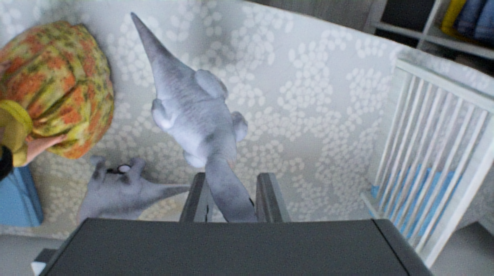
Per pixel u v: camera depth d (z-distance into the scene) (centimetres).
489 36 67.8
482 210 50.8
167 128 18.2
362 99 33.0
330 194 40.3
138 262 6.0
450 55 83.6
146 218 37.1
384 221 7.7
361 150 37.0
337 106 32.9
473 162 21.4
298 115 32.7
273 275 5.9
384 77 31.9
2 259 34.7
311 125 33.7
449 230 24.8
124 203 27.6
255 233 7.2
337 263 6.2
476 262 56.6
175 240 6.8
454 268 53.7
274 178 13.2
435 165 25.8
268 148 34.4
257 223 7.6
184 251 6.4
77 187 32.9
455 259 56.3
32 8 22.3
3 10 22.0
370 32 115.3
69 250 6.1
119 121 29.5
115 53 25.8
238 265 6.1
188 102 17.5
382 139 34.9
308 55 29.1
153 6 24.3
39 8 22.5
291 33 27.7
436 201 42.3
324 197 40.4
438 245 25.9
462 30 73.0
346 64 30.3
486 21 65.8
